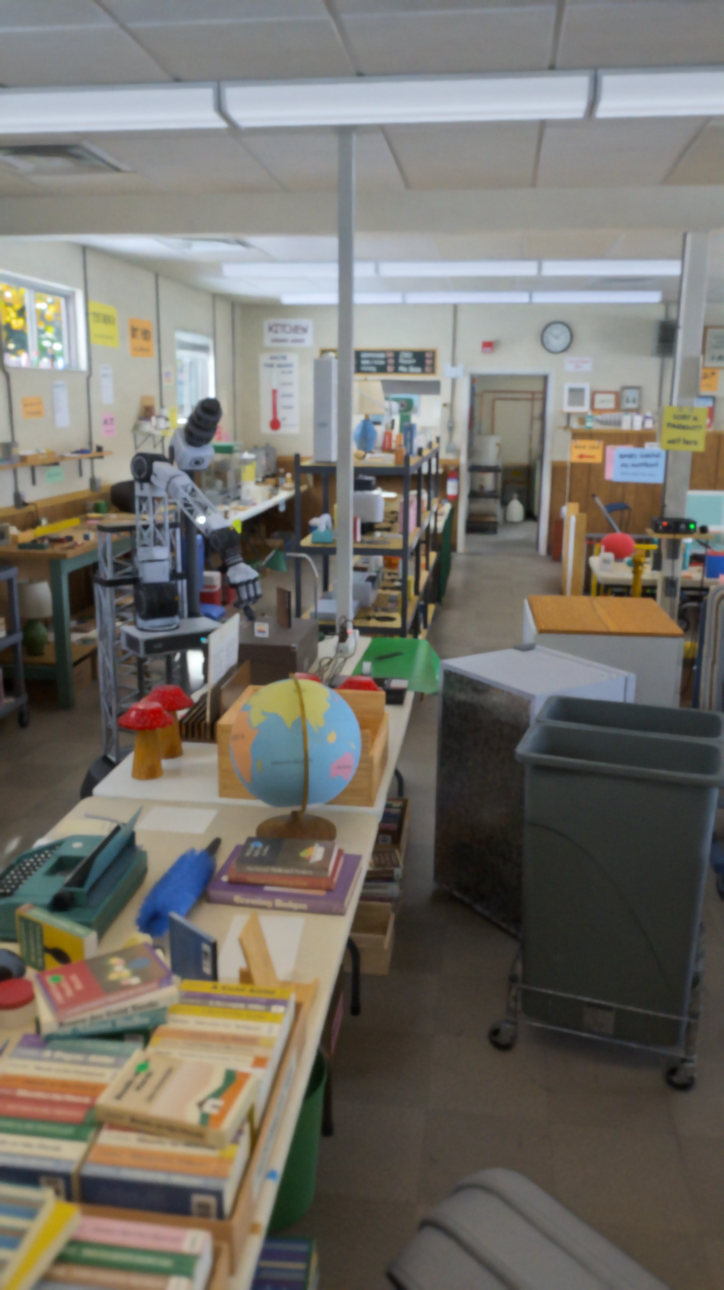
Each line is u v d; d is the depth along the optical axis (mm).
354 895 2048
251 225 5115
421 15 2701
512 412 14687
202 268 8086
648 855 2444
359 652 4002
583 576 8220
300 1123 2068
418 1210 2185
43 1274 1026
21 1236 1008
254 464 10473
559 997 2629
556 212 4907
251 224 5114
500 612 8326
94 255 7185
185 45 2951
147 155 4306
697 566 6157
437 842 3579
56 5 2658
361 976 3067
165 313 8752
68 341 7049
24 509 6265
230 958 1812
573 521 8482
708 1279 2020
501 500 15012
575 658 3486
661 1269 2042
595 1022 2590
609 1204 2206
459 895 3505
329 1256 2066
